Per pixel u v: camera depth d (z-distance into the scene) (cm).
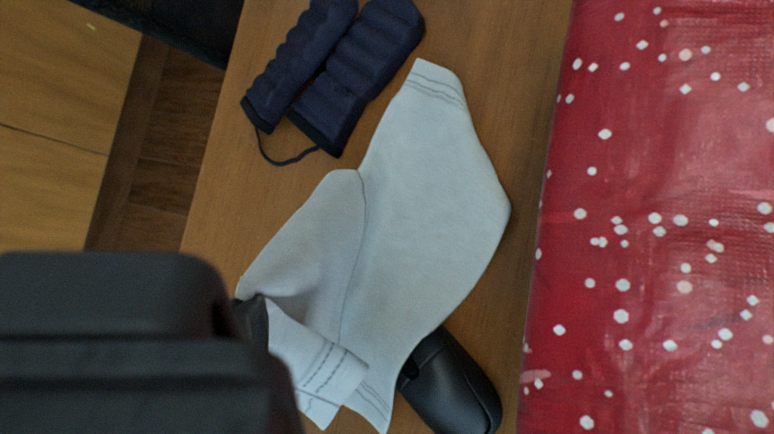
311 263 17.3
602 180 15.5
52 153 125.6
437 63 27.6
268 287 15.2
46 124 123.1
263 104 28.9
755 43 14.0
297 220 18.8
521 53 25.5
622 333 14.3
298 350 15.9
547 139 24.1
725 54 14.2
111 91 136.8
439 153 25.8
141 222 147.8
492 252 23.9
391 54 27.2
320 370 16.2
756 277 13.1
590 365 14.7
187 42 57.0
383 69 27.4
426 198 26.2
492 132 25.5
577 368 14.8
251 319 12.1
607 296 14.4
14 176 118.6
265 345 14.6
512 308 23.5
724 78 14.1
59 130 126.1
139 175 152.1
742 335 13.0
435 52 27.8
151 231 145.2
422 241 25.9
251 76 34.0
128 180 151.9
